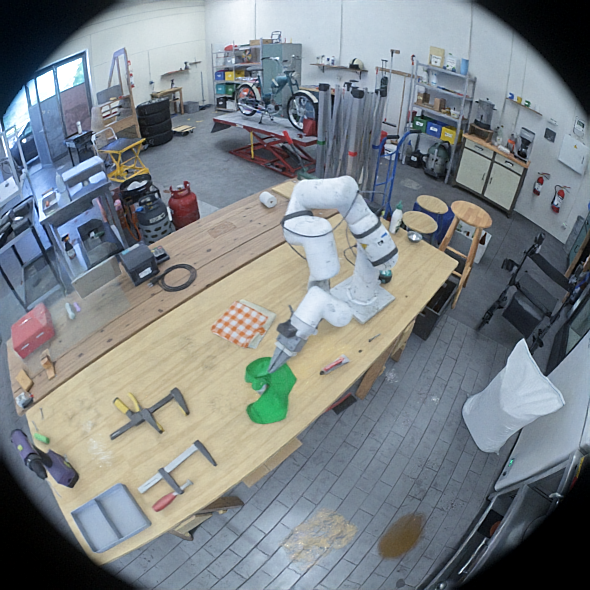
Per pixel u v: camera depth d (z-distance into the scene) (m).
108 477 0.688
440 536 1.092
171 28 5.221
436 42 2.919
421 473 1.397
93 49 4.170
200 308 1.195
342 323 0.911
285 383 0.949
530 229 3.245
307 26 4.152
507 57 2.294
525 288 1.766
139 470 0.728
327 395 0.950
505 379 1.289
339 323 0.912
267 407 0.910
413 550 1.058
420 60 3.314
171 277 1.359
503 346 1.982
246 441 0.835
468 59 2.764
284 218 0.851
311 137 3.369
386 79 3.902
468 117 3.372
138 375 0.968
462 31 2.500
